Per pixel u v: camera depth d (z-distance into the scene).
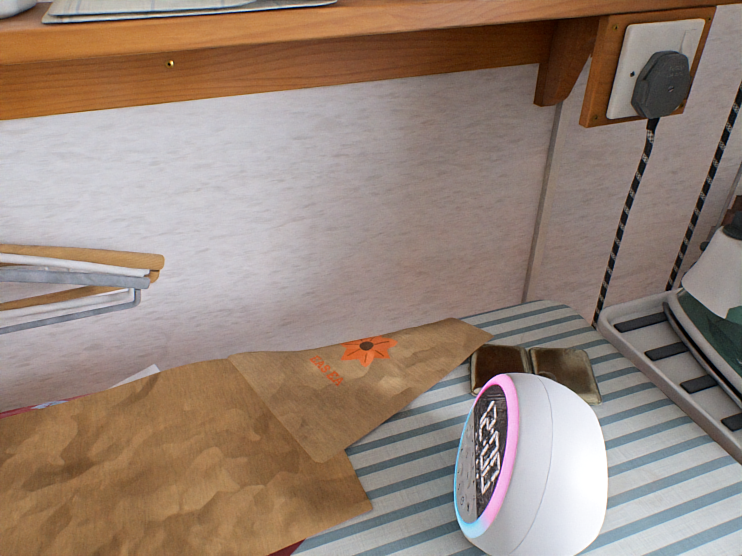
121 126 0.539
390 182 0.676
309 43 0.536
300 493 0.404
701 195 0.603
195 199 0.606
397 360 0.526
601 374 0.505
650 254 0.923
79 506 0.395
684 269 0.979
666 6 0.474
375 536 0.377
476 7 0.420
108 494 0.402
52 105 0.493
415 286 0.787
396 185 0.682
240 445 0.440
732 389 0.492
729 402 0.493
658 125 0.769
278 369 0.516
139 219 0.597
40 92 0.484
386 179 0.672
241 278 0.683
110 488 0.406
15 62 0.343
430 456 0.432
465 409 0.473
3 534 0.377
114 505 0.394
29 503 0.397
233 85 0.534
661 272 0.961
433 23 0.415
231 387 0.493
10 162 0.524
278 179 0.625
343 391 0.492
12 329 0.469
